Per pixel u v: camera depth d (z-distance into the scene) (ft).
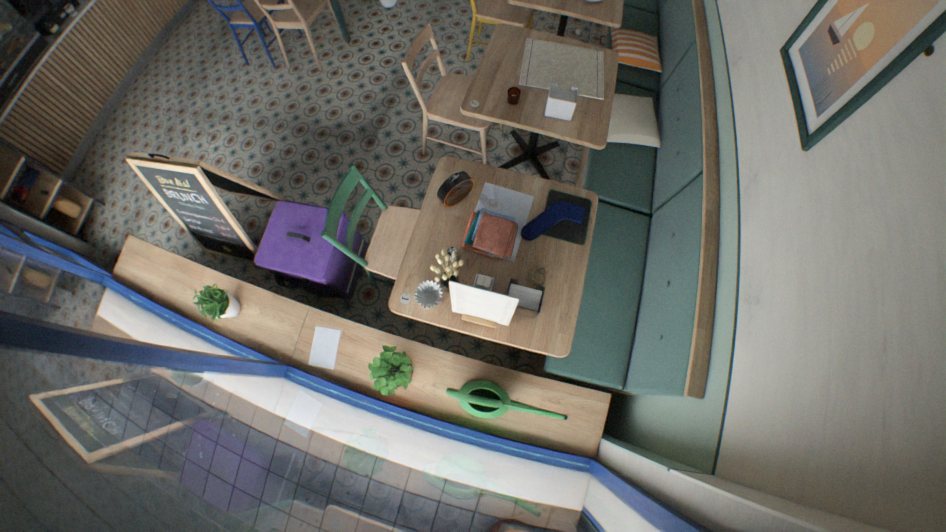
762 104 3.461
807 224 2.512
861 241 1.892
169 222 7.573
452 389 4.686
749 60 3.826
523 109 5.455
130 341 2.291
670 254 4.823
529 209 4.909
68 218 7.088
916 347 1.306
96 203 7.805
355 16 9.732
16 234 4.090
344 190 4.892
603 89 5.607
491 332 4.399
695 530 1.998
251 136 8.318
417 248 4.734
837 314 1.995
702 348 3.601
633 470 3.510
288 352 5.142
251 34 9.683
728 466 2.658
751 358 2.870
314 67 9.036
